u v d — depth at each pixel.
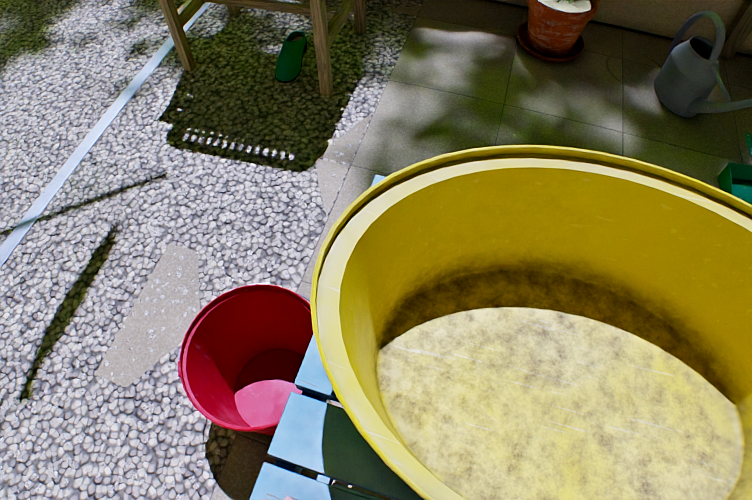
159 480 1.012
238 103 1.631
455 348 0.584
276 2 1.613
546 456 0.514
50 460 1.031
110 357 1.163
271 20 1.887
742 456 0.502
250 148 1.519
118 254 1.323
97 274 1.289
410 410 0.546
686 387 0.548
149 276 1.284
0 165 1.517
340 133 1.544
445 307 0.613
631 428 0.526
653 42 1.796
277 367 1.147
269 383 1.126
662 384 0.551
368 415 0.377
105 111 1.636
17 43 1.884
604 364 0.567
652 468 0.502
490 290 0.624
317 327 0.403
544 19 1.606
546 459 0.512
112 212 1.400
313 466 0.519
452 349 0.583
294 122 1.572
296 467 0.543
